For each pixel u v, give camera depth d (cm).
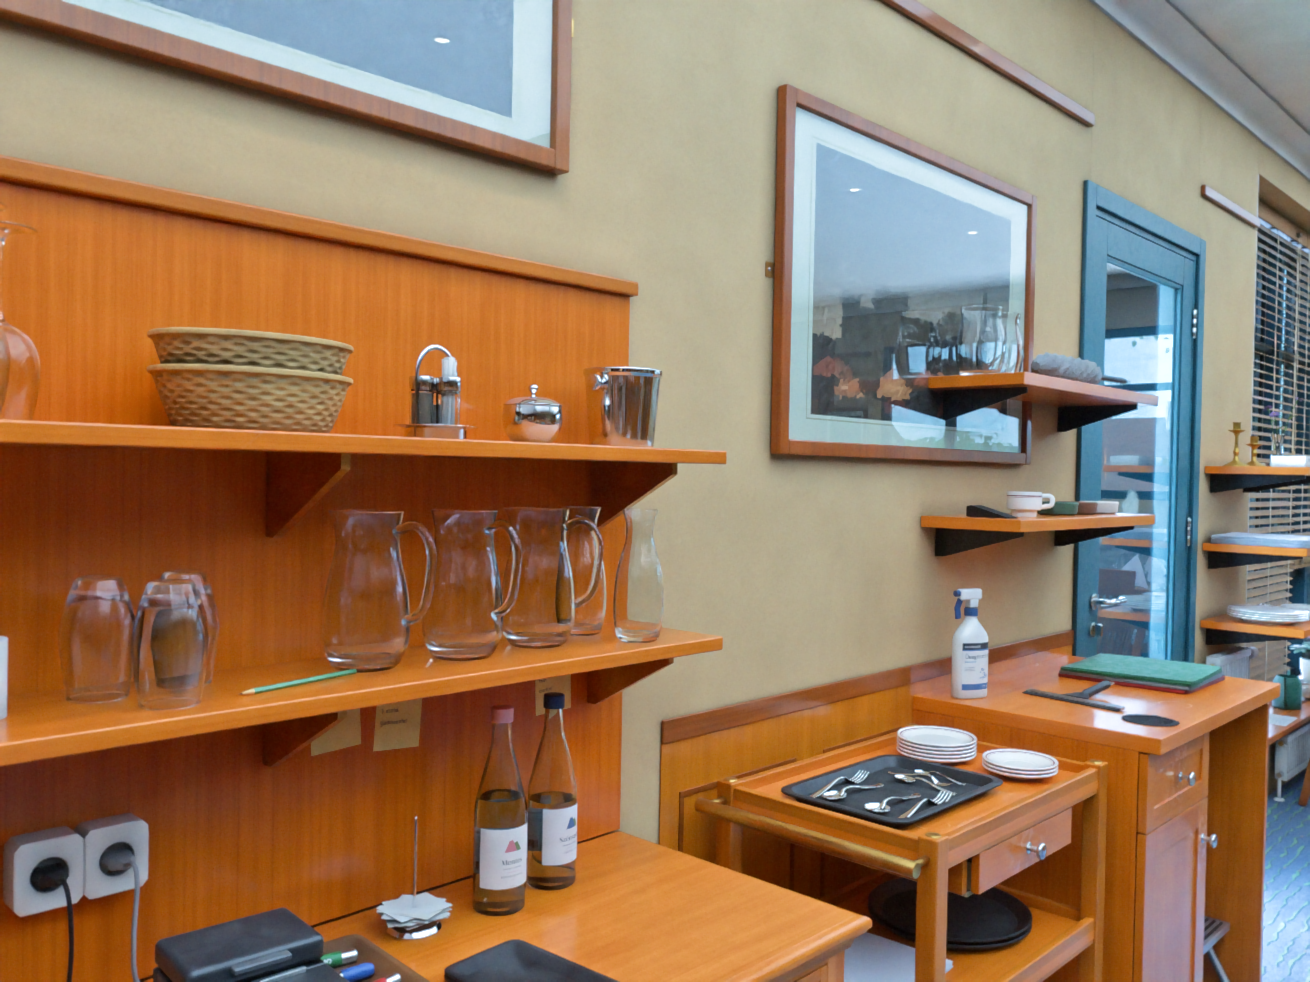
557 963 134.5
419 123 155.4
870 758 226.0
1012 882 246.1
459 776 165.1
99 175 124.4
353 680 132.3
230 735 138.9
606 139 185.8
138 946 131.3
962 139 275.2
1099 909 222.2
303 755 146.3
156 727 109.7
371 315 152.1
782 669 226.1
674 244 198.9
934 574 270.7
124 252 128.0
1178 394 396.2
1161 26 361.2
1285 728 481.5
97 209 125.7
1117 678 282.0
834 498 238.2
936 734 240.7
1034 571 312.0
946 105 268.9
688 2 199.9
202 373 118.7
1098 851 221.4
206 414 120.0
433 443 133.0
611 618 187.6
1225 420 435.9
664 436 198.3
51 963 124.3
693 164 202.0
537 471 174.7
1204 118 408.1
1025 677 290.4
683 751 203.8
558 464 177.9
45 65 122.8
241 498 139.1
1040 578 315.1
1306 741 514.9
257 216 138.1
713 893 162.4
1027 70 300.5
